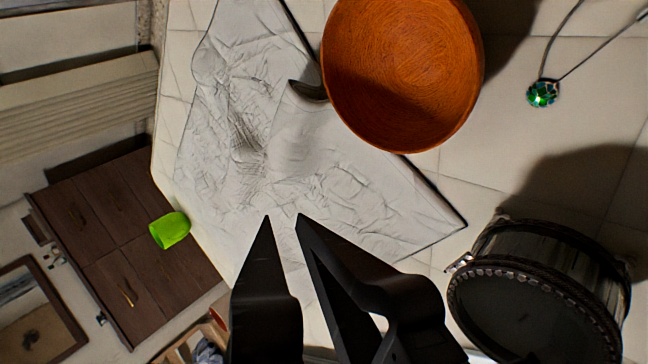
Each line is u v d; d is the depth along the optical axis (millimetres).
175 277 2202
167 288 2155
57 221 2040
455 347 102
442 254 338
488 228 250
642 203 207
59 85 1578
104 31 1635
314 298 571
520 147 240
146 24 1750
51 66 1609
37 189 2402
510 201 264
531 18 202
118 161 2343
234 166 459
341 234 419
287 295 105
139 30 1754
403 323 102
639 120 190
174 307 2128
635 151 198
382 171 335
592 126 206
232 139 457
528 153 238
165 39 549
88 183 2202
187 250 2304
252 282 110
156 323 2051
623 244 224
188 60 506
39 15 1368
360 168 355
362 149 340
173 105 620
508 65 222
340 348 133
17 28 1355
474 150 265
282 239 549
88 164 2557
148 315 2049
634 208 211
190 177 723
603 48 186
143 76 1874
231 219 666
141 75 1865
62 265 2323
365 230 390
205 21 430
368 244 391
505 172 256
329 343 636
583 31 189
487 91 238
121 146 2644
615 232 224
